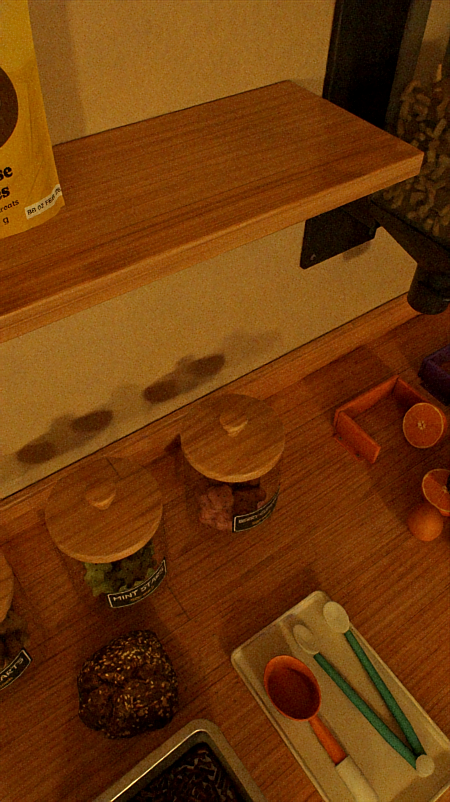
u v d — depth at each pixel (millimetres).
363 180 490
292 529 829
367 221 716
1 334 374
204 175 482
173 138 523
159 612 749
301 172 488
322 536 823
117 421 814
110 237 423
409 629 741
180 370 824
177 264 426
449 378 966
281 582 778
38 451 757
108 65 497
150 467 892
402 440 935
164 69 528
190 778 624
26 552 798
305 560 799
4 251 409
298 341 961
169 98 549
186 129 535
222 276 751
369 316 1022
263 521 779
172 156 502
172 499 857
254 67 582
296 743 652
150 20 493
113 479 666
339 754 625
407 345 1078
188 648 720
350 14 595
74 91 494
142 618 743
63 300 386
